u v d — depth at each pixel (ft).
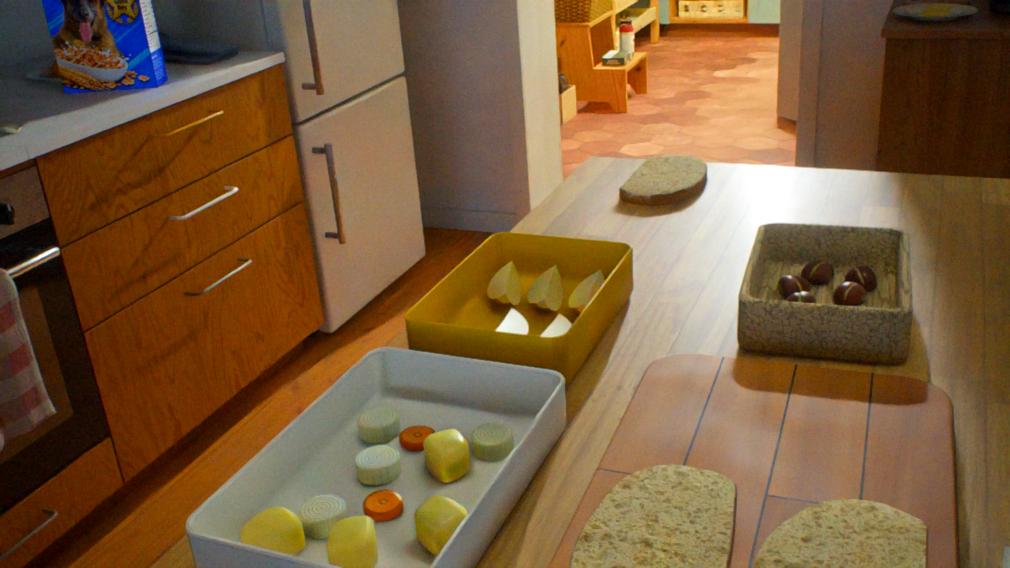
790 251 3.273
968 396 2.529
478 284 3.270
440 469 2.305
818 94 9.857
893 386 2.476
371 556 2.046
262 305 8.321
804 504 2.079
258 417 8.422
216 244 7.704
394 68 10.037
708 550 1.901
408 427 2.525
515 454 2.187
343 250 9.490
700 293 3.193
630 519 2.003
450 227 12.152
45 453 6.360
